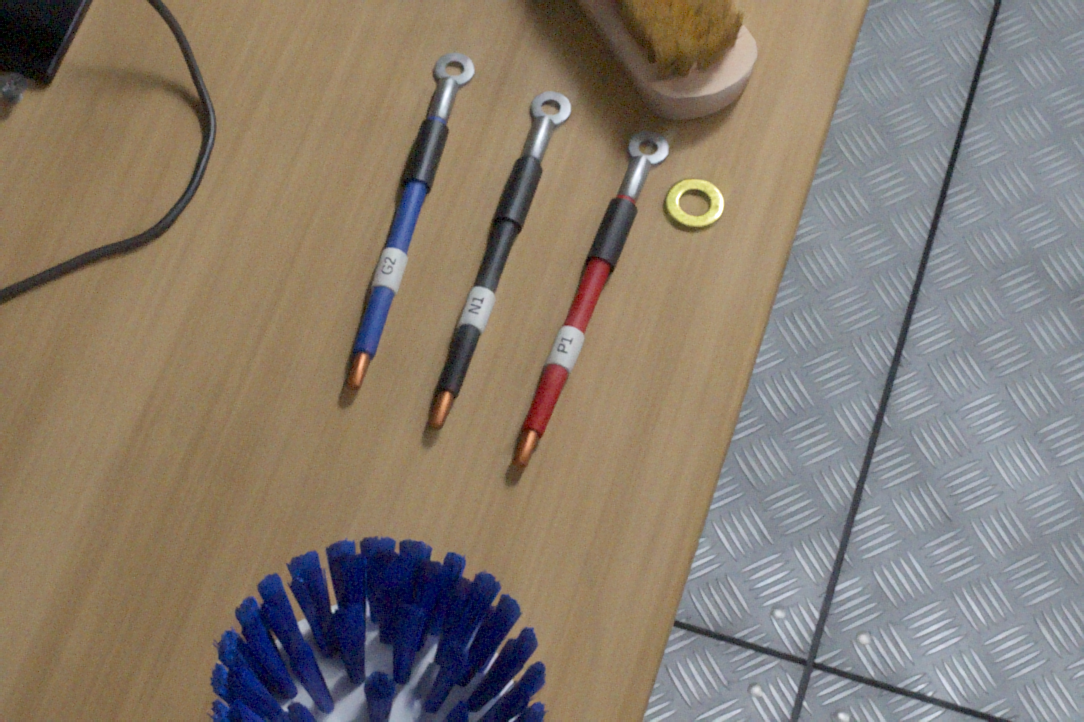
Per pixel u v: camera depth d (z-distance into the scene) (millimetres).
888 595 2022
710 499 1052
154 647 1004
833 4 1166
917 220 2191
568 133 1127
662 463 1051
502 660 909
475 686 935
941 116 2243
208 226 1097
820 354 2124
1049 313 2152
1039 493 2070
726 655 1992
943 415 2101
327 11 1153
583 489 1044
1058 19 2299
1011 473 2078
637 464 1050
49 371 1060
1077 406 2110
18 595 1012
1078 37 2290
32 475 1037
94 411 1052
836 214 2191
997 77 2266
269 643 912
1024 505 2065
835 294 2152
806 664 1998
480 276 1080
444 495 1040
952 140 2232
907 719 1973
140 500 1034
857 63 2267
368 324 1065
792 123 1134
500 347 1074
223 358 1066
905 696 1989
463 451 1050
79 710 990
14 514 1029
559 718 996
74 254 1087
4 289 1073
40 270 1083
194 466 1042
